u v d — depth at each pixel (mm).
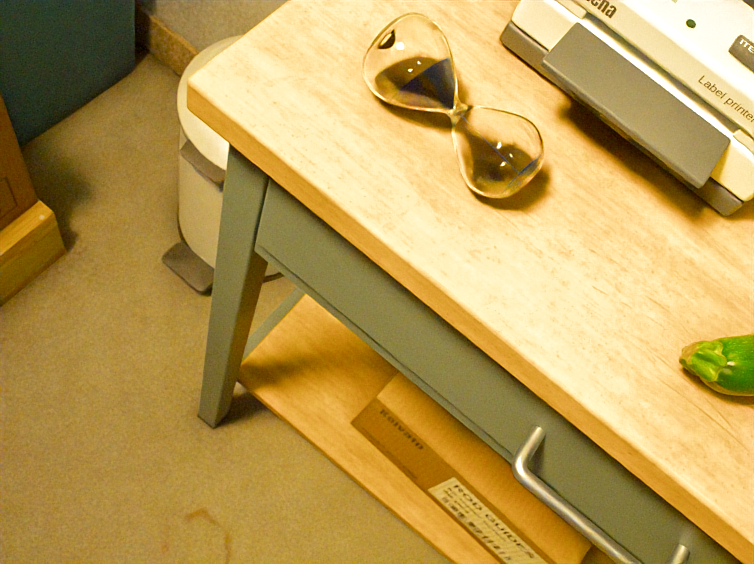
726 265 466
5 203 1042
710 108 439
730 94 414
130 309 1229
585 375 408
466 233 427
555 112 482
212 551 1112
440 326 474
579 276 434
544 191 453
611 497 494
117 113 1371
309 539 1153
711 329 443
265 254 581
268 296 1300
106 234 1271
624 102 423
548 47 467
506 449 558
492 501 895
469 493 922
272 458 1189
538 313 417
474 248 424
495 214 437
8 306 1181
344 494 1195
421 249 415
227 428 1190
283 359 1065
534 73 492
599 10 427
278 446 1199
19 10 1044
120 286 1240
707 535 451
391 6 484
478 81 476
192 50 1349
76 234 1257
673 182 484
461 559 1014
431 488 1003
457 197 435
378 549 1174
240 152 443
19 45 1097
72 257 1239
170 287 1261
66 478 1102
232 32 1251
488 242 428
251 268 629
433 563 1186
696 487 398
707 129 431
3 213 1054
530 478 471
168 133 1381
